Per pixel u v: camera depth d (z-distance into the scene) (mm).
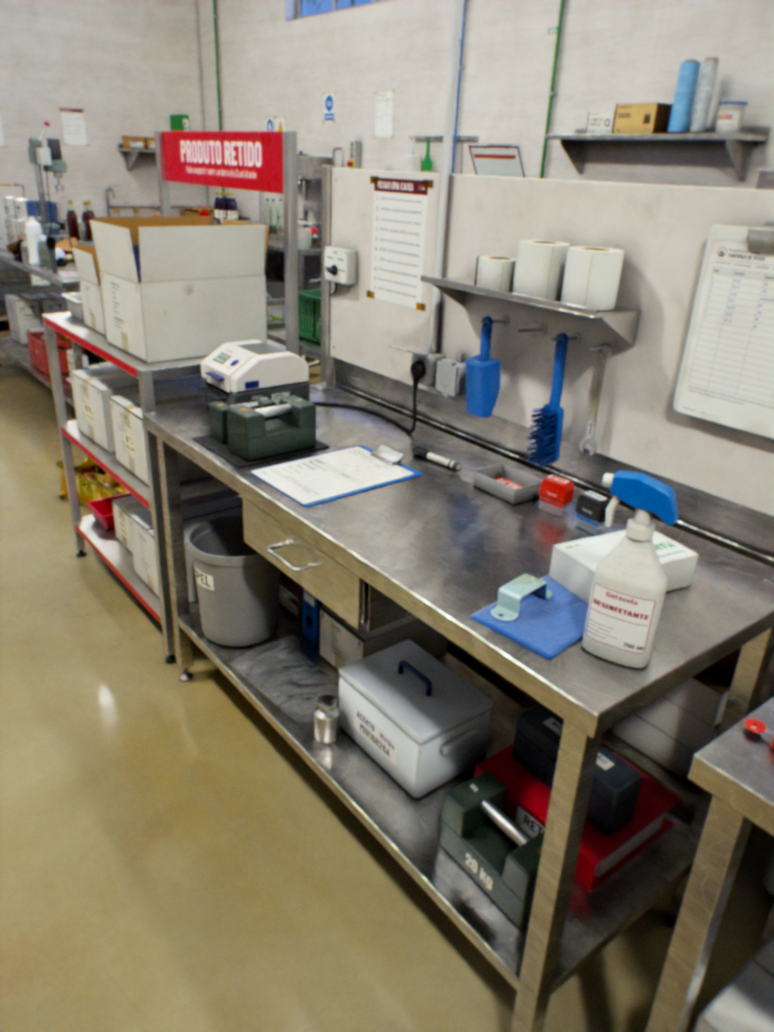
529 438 1632
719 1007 1125
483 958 1592
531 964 1262
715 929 1028
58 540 3208
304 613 2177
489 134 4957
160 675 2406
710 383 1339
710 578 1327
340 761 1756
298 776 2035
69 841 1822
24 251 4351
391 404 2199
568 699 1017
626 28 4077
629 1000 1525
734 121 3579
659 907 1718
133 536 2580
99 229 2140
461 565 1337
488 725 1728
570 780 1086
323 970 1556
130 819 1886
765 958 1198
